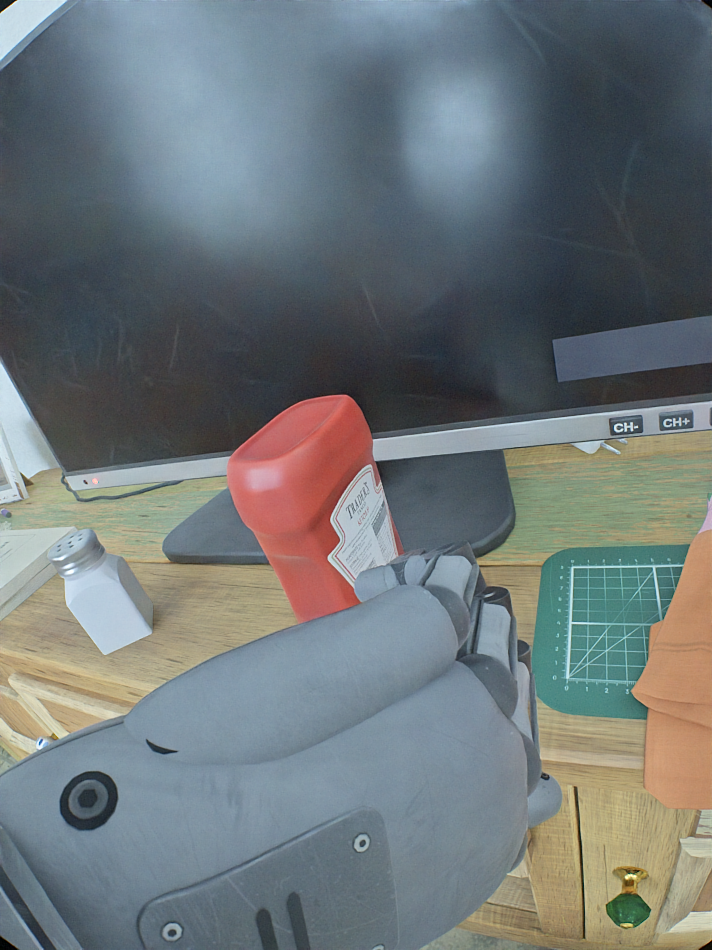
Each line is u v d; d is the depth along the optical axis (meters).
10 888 0.050
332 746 0.082
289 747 0.079
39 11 0.531
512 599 0.324
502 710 0.102
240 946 0.063
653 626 0.257
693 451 0.401
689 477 0.374
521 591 0.327
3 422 1.027
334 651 0.088
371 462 0.267
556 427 0.356
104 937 0.056
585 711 0.238
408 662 0.091
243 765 0.075
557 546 0.355
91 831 0.062
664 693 0.222
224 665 0.084
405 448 0.411
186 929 0.060
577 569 0.325
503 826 0.093
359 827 0.075
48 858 0.058
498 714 0.098
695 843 0.264
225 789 0.071
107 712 0.416
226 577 0.449
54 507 0.777
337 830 0.074
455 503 0.413
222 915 0.062
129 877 0.060
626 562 0.317
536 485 0.430
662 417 0.322
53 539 0.575
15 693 0.591
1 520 0.809
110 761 0.069
